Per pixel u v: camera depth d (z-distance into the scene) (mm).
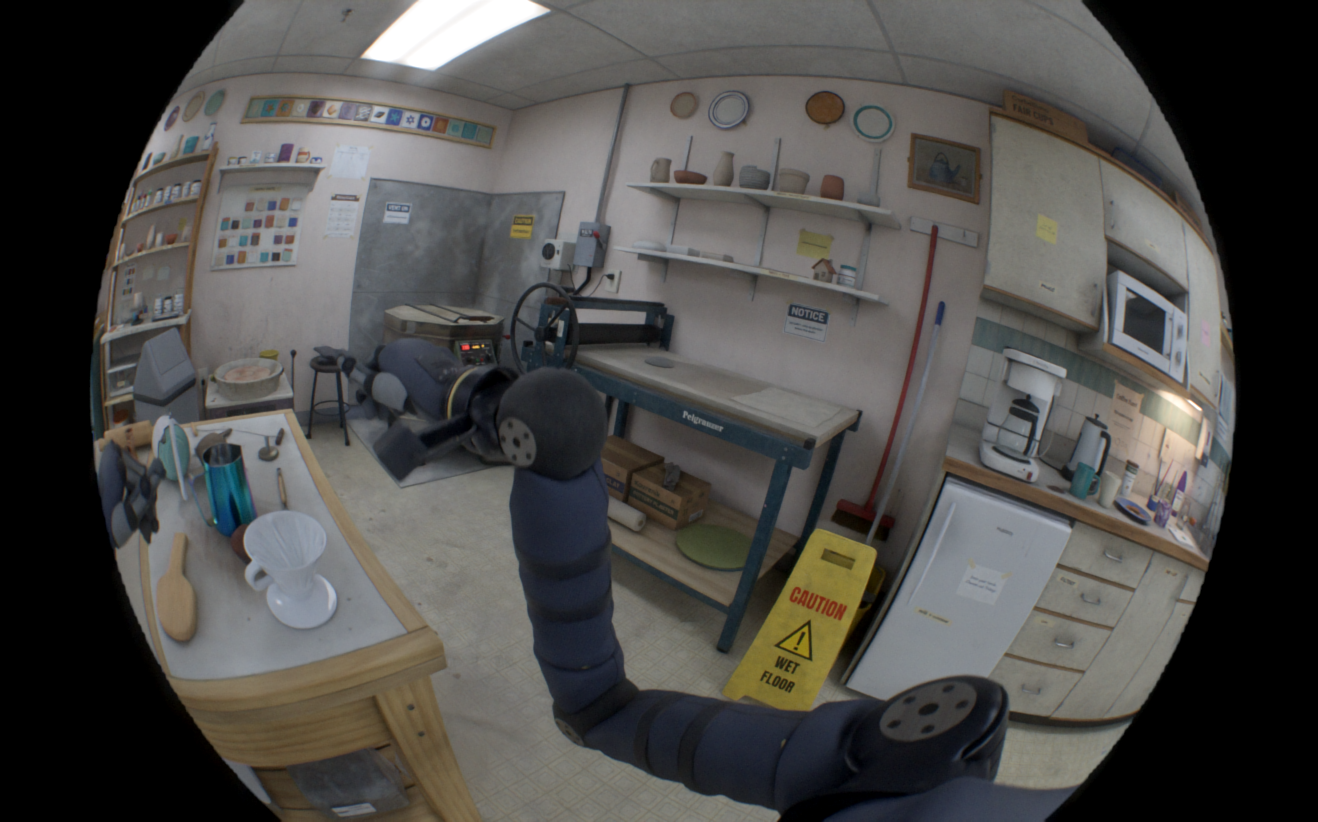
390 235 2619
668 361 1919
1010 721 984
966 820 65
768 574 2085
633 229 2459
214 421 640
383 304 2742
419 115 2427
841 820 117
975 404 1554
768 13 1283
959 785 89
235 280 1750
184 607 205
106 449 69
